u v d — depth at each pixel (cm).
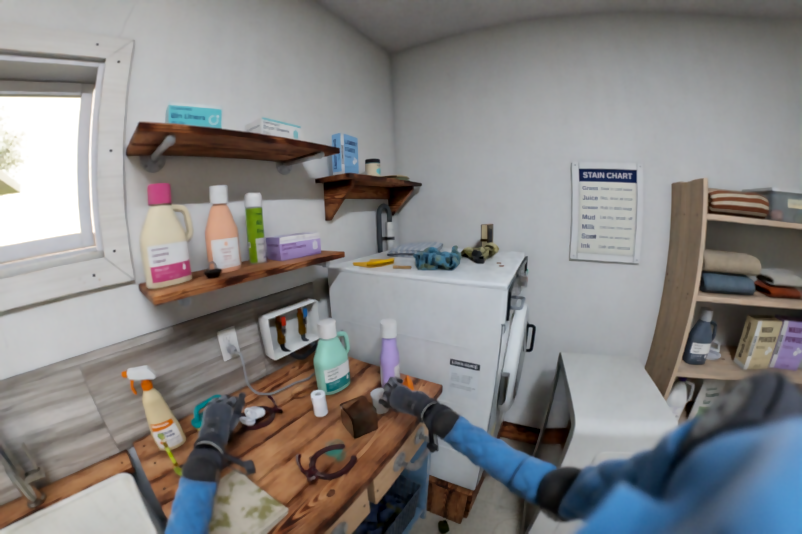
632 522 7.8
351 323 115.4
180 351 71.0
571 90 107.9
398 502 103.7
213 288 60.8
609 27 86.6
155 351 64.1
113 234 52.8
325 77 113.5
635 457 19.4
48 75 32.5
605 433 61.4
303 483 52.6
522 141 128.1
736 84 56.3
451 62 137.9
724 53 55.2
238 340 89.2
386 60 153.0
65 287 42.1
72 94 41.4
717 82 62.5
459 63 135.6
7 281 29.0
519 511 104.0
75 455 38.4
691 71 69.3
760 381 8.2
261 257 83.2
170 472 48.1
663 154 89.6
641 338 108.8
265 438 66.5
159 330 65.6
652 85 83.9
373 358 112.3
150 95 55.8
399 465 69.5
